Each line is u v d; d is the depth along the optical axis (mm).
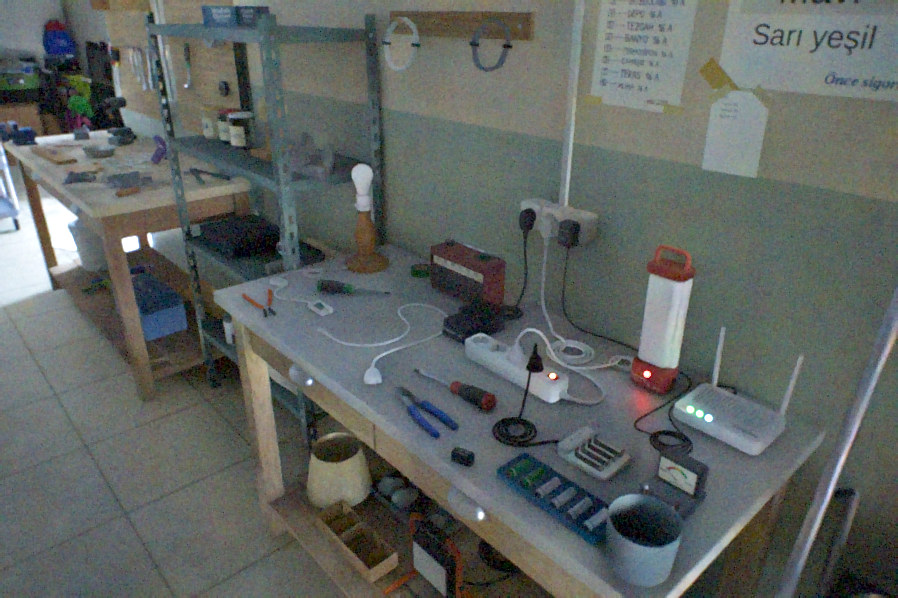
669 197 1289
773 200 1138
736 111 1143
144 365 2669
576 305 1556
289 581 1876
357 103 2012
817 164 1068
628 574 844
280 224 1856
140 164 2972
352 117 2054
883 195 1009
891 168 991
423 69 1737
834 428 1167
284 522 1893
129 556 1958
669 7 1182
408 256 1970
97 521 2090
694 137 1216
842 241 1072
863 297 1071
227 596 1827
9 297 3698
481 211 1718
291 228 1854
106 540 2016
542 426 1169
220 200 2686
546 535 926
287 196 1812
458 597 1556
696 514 967
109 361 3036
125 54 3505
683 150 1239
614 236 1416
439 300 1673
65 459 2376
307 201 2433
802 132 1072
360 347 1438
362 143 2052
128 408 2681
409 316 1585
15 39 7475
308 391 1536
